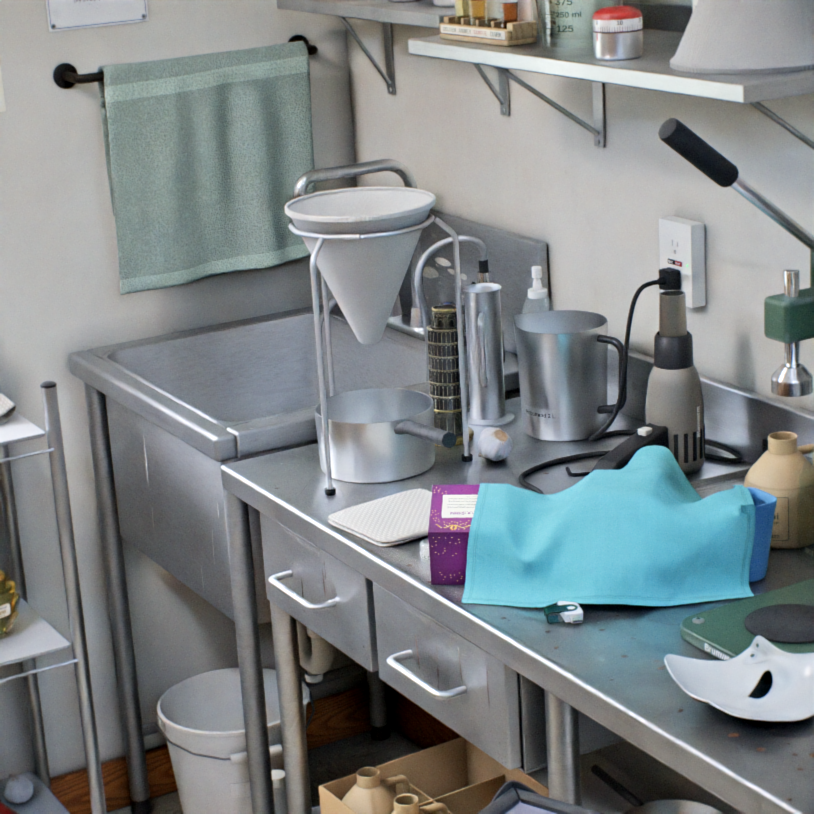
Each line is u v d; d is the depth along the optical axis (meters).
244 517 2.927
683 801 2.917
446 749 3.047
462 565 2.326
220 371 3.480
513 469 2.742
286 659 2.897
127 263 3.330
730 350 2.730
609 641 2.164
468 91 3.204
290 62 3.390
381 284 2.664
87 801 3.608
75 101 3.307
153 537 3.283
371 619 2.533
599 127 2.891
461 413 2.859
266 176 3.407
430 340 2.838
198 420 2.950
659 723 1.967
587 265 3.000
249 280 3.548
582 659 2.124
